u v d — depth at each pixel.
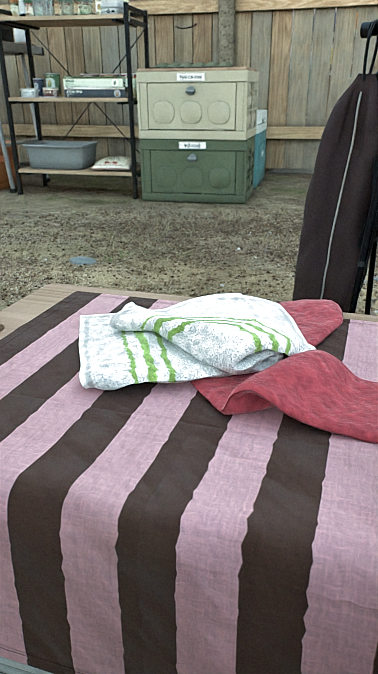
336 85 3.579
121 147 4.034
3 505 0.343
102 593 0.341
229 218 2.541
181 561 0.313
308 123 3.700
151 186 2.918
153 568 0.321
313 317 0.577
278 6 3.451
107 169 2.996
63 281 1.719
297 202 2.880
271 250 2.032
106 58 3.821
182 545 0.311
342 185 0.895
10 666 0.413
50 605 0.360
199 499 0.329
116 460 0.369
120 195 3.112
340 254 0.916
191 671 0.342
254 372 0.467
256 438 0.391
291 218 2.529
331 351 0.521
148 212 2.679
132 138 2.882
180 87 2.699
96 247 2.012
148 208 2.769
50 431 0.402
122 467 0.361
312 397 0.413
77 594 0.348
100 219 2.540
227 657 0.327
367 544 0.295
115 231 2.323
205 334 0.461
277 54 3.584
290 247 2.068
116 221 2.500
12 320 0.599
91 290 0.687
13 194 3.150
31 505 0.338
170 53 3.720
